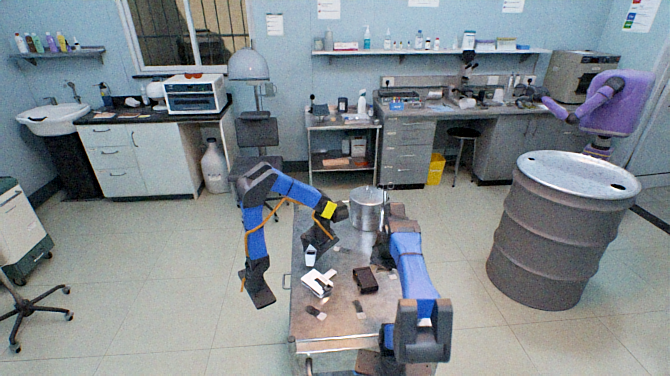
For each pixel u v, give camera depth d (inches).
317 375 58.95
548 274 77.70
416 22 124.50
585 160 83.14
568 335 76.65
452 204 127.52
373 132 140.43
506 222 83.98
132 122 110.45
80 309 83.04
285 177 38.42
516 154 131.09
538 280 79.73
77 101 122.99
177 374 68.54
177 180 123.26
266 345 74.64
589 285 90.43
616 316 81.22
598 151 104.04
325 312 41.17
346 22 122.39
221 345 74.57
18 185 86.86
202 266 97.21
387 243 30.15
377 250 35.28
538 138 128.31
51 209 123.95
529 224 76.45
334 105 137.89
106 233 111.01
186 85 109.17
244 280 42.98
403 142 124.03
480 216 120.30
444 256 101.21
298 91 133.65
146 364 70.39
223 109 120.55
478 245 105.80
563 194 68.62
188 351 73.19
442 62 132.88
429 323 39.72
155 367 69.83
